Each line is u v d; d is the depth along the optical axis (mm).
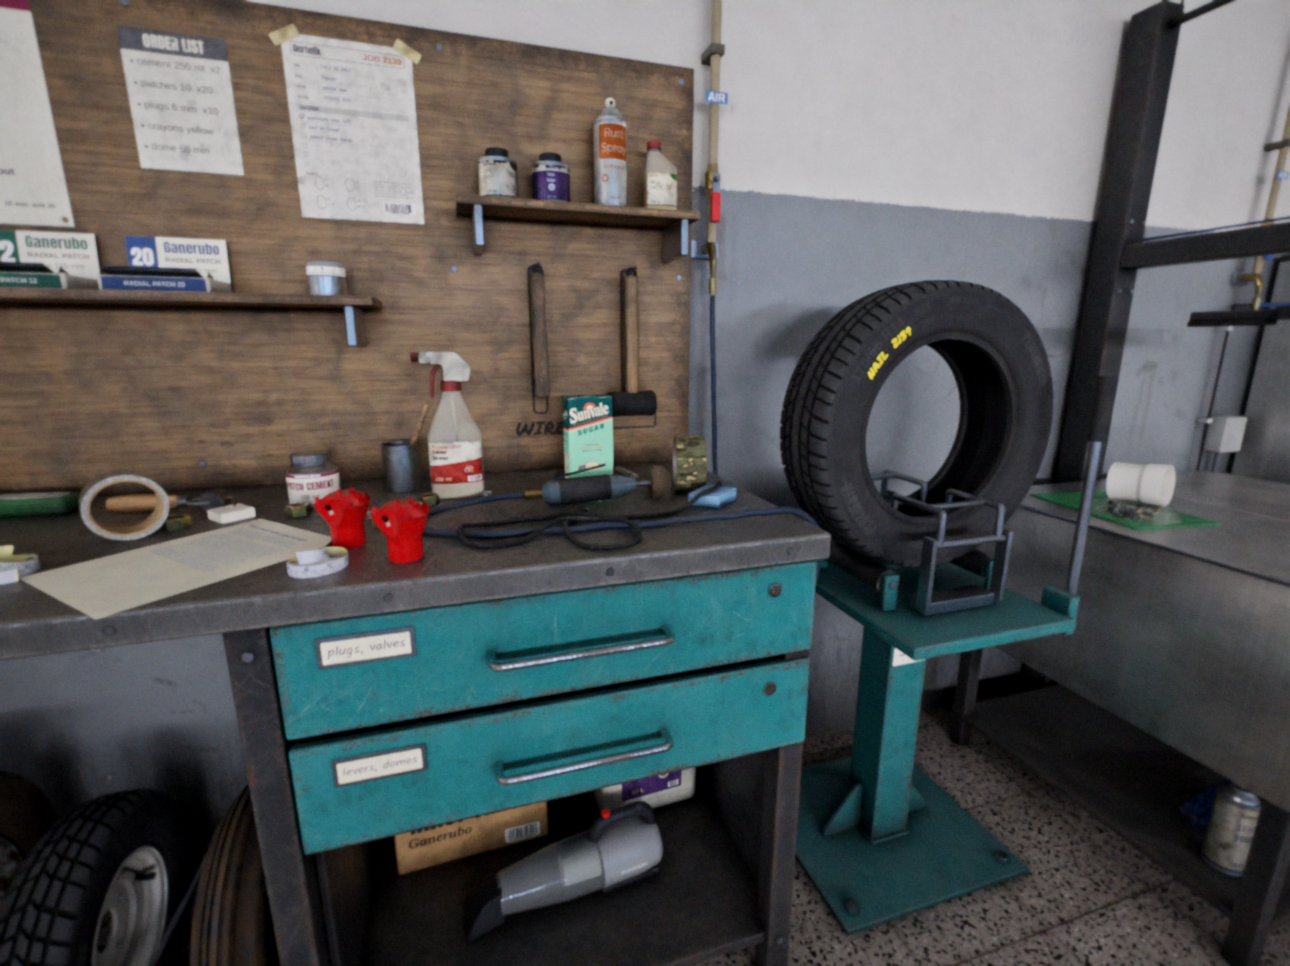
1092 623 1333
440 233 1163
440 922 1084
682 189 1287
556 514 935
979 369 1341
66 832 906
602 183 1155
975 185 1544
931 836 1409
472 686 774
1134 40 1548
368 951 1032
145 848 1029
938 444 1692
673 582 832
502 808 827
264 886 926
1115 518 1357
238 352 1103
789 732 958
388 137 1100
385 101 1087
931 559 1094
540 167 1110
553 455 1327
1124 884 1298
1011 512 1257
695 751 908
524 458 1309
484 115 1142
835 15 1337
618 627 821
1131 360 1854
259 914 904
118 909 996
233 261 1071
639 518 951
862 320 1081
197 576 715
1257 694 1059
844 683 1779
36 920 811
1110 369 1697
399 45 1075
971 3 1431
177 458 1110
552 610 786
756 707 926
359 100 1075
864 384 1071
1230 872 1207
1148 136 1557
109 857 904
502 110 1149
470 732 788
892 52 1397
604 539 855
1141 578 1230
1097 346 1689
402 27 1072
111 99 973
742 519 953
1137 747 1589
